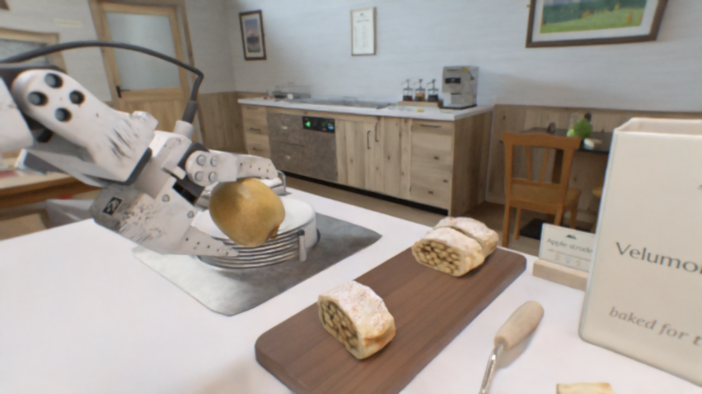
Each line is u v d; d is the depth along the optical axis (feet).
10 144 0.540
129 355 1.412
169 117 18.783
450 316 1.467
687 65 9.021
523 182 8.401
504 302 1.646
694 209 1.122
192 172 0.800
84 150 0.628
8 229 11.761
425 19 12.727
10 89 0.567
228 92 20.141
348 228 2.378
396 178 12.260
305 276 1.861
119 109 16.791
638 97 9.677
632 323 1.299
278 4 16.903
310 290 1.765
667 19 9.047
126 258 2.120
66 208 6.337
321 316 1.419
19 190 7.013
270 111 15.532
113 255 2.158
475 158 11.811
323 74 16.241
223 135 20.453
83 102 0.606
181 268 1.977
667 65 9.211
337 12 14.959
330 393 1.147
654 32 9.150
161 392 1.249
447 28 12.328
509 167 8.417
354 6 14.387
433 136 11.020
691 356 1.226
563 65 10.533
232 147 20.932
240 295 1.730
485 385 1.186
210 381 1.285
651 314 1.257
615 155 1.205
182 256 2.100
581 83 10.370
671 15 8.999
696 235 1.135
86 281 1.906
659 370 1.288
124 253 2.177
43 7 14.632
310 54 16.432
